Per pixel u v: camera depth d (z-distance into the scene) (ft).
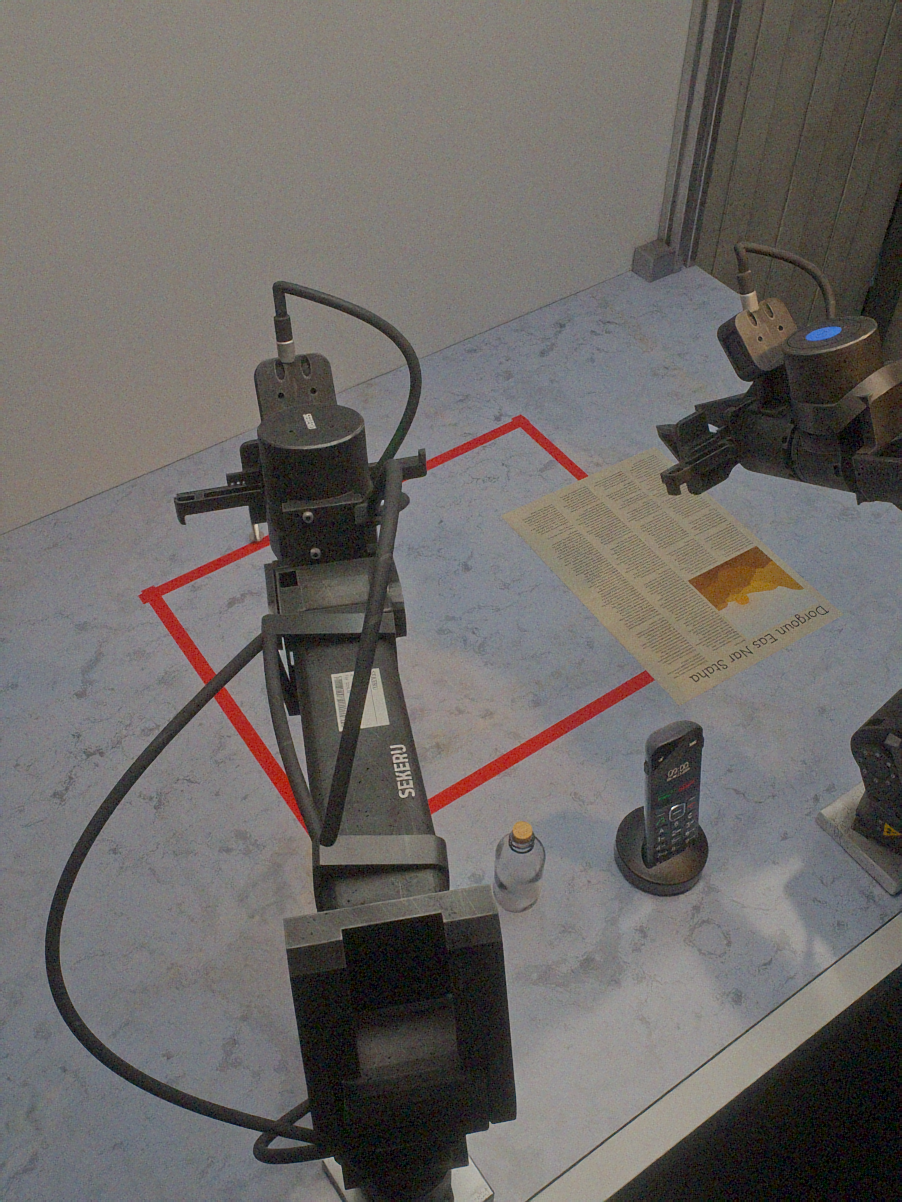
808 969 3.073
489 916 1.550
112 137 3.459
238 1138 2.797
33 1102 2.852
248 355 4.260
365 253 4.279
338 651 1.999
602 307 5.019
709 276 5.173
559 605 3.906
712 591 3.944
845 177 6.523
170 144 3.578
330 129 3.869
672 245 5.103
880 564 4.029
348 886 1.612
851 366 2.541
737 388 4.658
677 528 4.140
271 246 4.023
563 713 3.616
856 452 2.584
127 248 3.712
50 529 4.141
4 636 3.818
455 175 4.294
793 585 3.962
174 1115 2.832
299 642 2.026
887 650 3.779
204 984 3.047
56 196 3.472
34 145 3.341
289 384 2.404
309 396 2.414
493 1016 1.582
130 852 3.300
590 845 3.314
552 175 4.574
